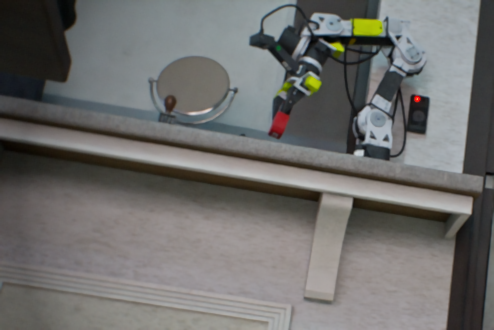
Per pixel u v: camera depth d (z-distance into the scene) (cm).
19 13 36.9
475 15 256.5
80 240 224.6
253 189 232.8
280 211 233.4
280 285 228.1
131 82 255.3
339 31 231.3
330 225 222.7
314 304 227.9
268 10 266.9
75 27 257.6
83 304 220.3
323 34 230.0
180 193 231.2
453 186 215.6
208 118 231.3
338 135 566.9
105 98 253.0
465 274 234.5
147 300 222.0
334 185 214.8
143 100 254.3
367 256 233.1
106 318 220.2
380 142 227.2
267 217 232.5
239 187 232.7
